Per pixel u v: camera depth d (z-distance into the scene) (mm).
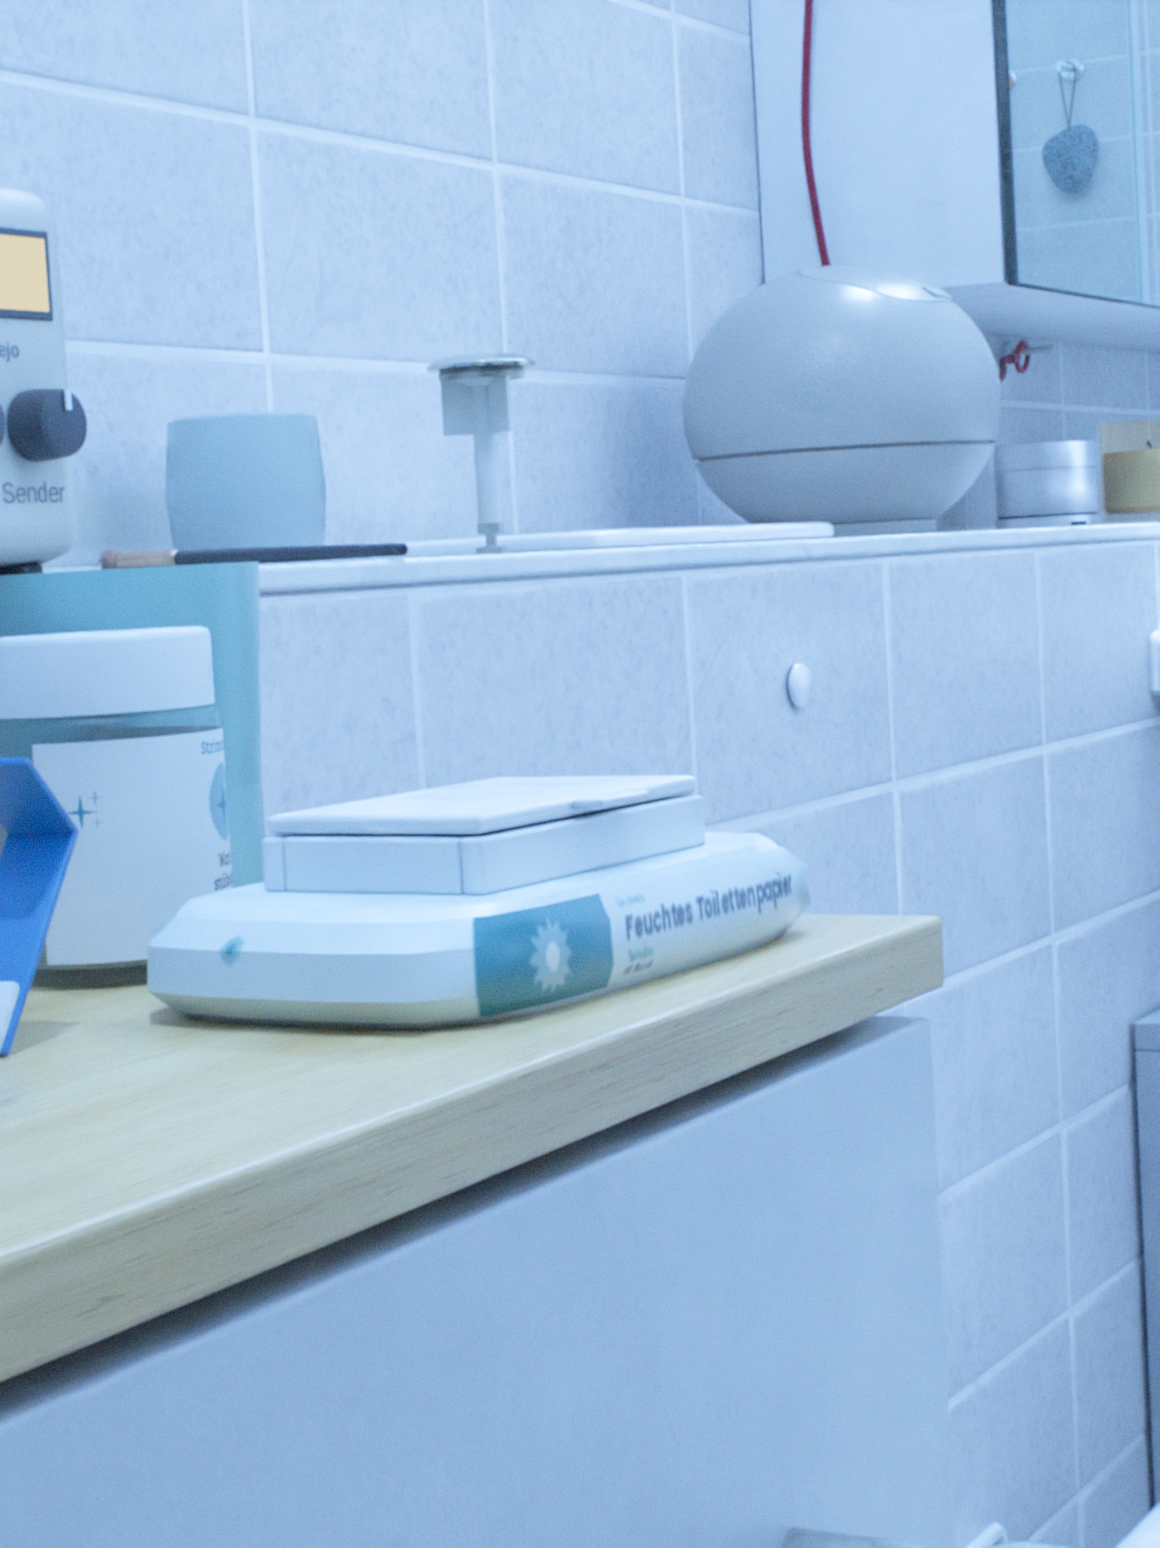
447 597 966
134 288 1130
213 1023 581
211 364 1174
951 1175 1356
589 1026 551
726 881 628
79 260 1100
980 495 1934
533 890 583
